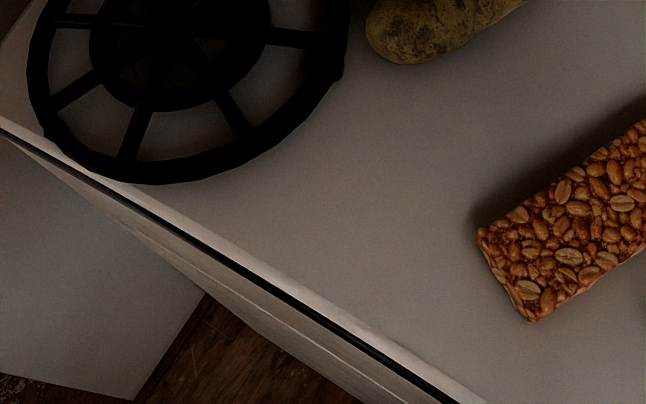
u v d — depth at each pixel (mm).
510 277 216
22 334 843
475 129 246
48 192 731
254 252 283
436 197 249
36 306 833
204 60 300
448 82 256
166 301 1107
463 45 255
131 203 326
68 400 1330
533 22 240
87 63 352
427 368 238
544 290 209
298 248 274
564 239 208
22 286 789
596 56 224
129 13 347
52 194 738
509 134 238
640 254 202
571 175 210
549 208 213
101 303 949
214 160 284
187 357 1234
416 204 253
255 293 382
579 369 207
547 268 209
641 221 193
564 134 226
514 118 238
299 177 281
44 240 773
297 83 291
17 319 817
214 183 300
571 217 208
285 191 282
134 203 324
